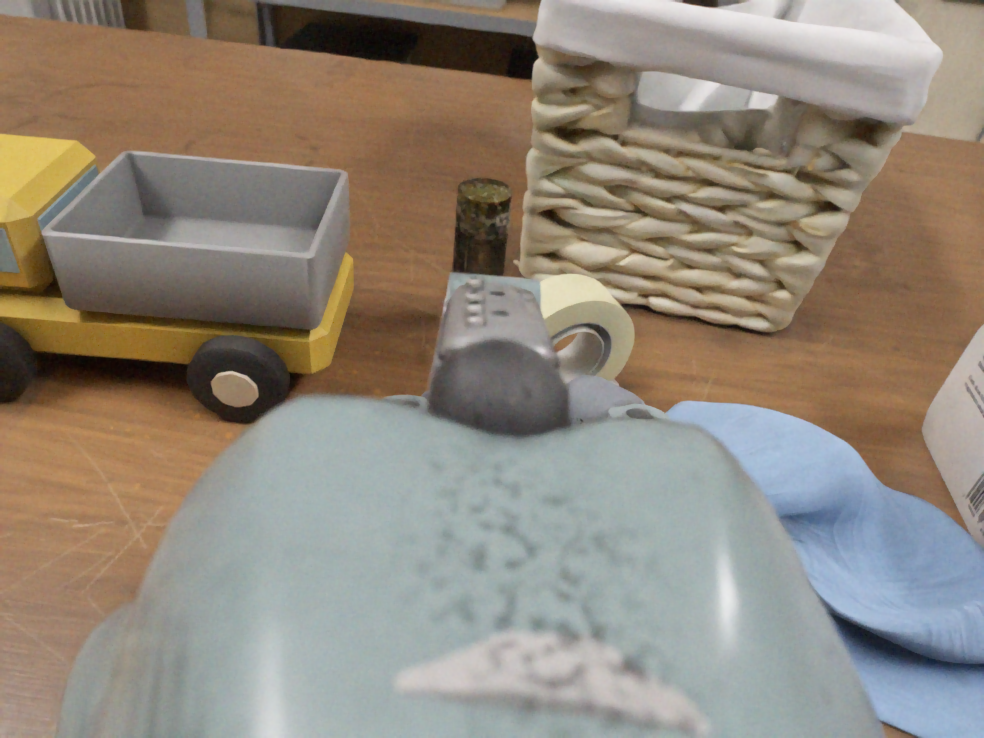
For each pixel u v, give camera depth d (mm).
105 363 300
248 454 64
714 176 316
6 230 244
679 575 56
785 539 67
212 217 311
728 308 355
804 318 378
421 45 2049
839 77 273
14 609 213
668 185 324
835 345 362
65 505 243
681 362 339
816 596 67
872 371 348
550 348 83
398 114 543
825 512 250
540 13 290
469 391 72
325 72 600
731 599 56
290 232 312
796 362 347
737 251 336
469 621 50
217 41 636
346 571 52
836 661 62
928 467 299
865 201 503
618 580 56
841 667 62
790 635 57
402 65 632
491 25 1582
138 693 51
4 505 241
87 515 241
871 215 486
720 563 58
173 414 281
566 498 61
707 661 52
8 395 272
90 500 246
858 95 276
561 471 64
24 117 478
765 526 64
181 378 297
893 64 267
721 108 477
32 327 267
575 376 299
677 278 352
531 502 61
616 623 53
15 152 270
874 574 250
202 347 264
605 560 57
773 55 273
